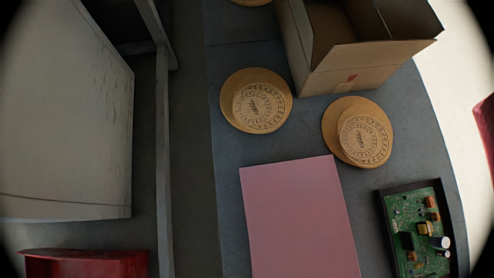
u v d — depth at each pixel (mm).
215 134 596
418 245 508
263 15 714
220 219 535
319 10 717
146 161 747
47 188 359
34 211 322
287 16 595
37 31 352
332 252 470
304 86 565
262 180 515
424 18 445
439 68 865
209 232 685
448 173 566
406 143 591
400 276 491
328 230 483
